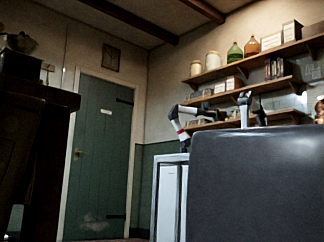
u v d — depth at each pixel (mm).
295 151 802
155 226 2630
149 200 4347
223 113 3503
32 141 983
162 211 3275
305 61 3046
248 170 842
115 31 4454
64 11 4025
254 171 834
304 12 3143
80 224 3875
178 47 4467
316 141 787
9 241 1907
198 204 886
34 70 1172
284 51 3049
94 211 4019
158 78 4678
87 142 4078
